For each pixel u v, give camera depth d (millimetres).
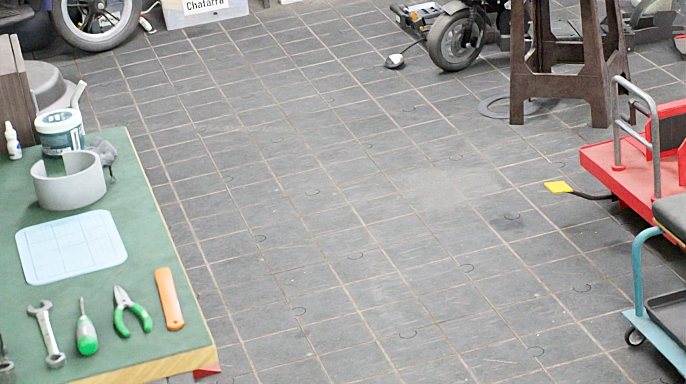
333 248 4303
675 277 3873
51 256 2531
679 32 5550
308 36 6124
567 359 3581
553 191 4129
